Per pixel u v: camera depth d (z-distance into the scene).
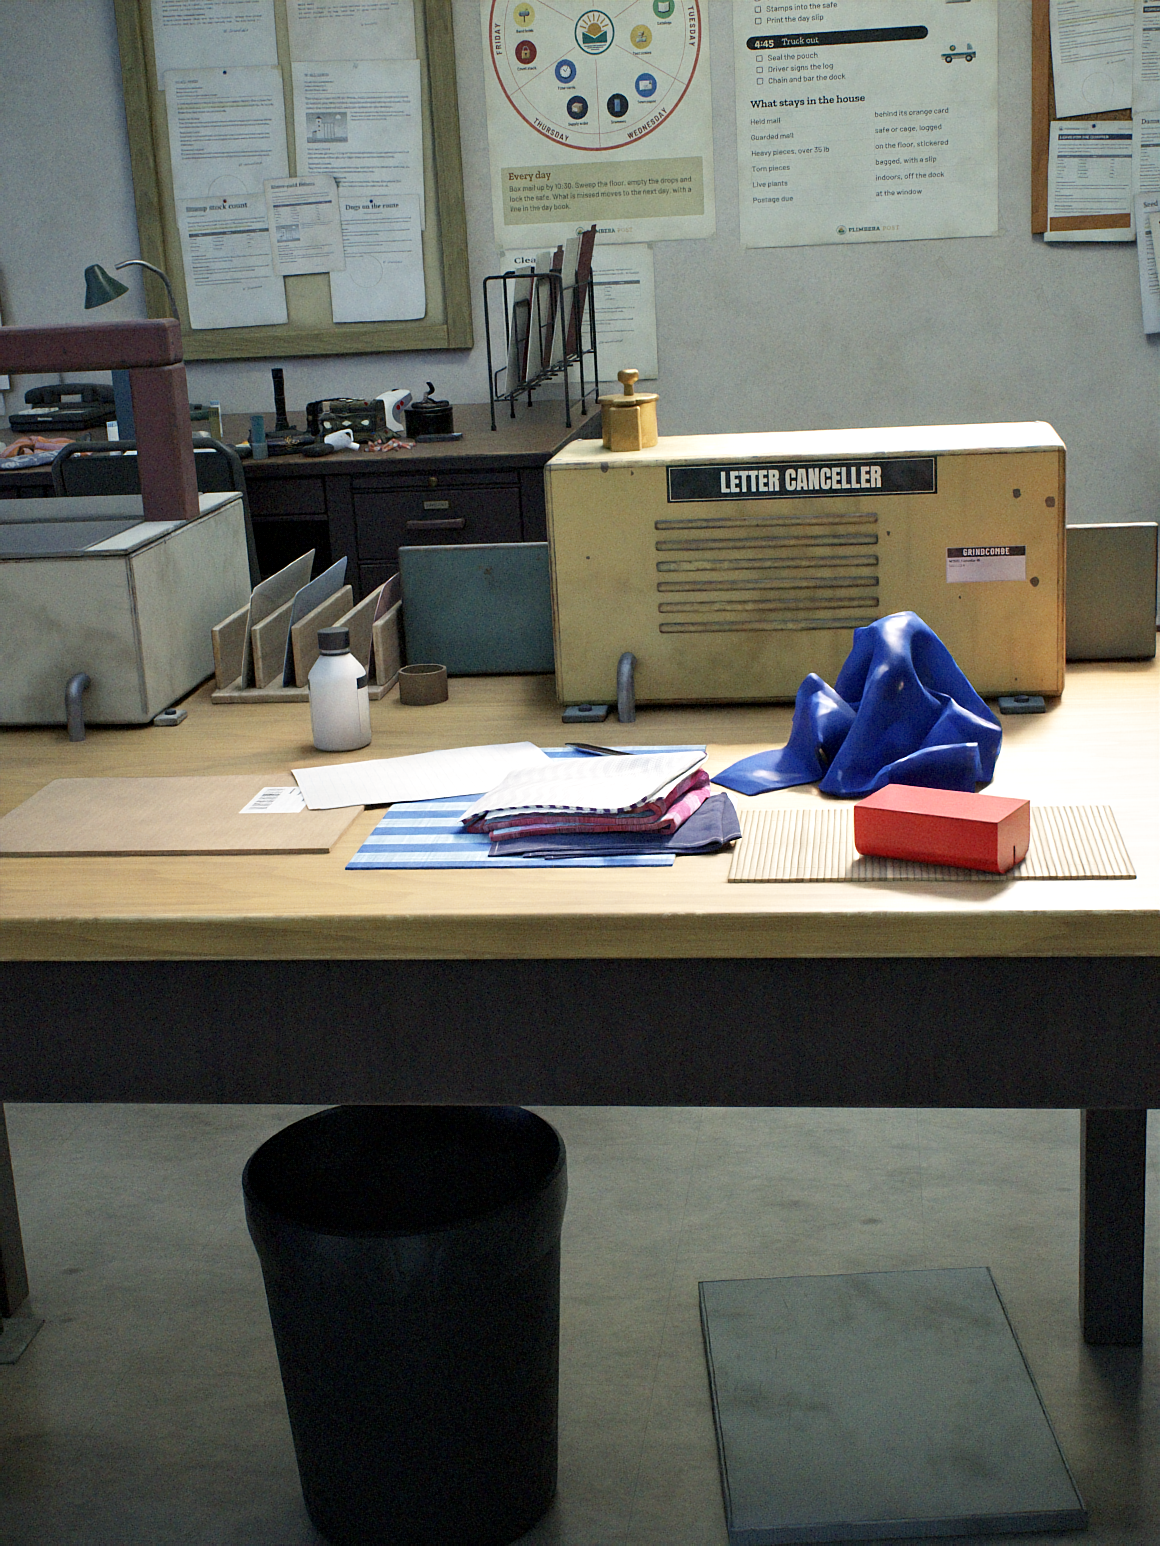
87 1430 2.302
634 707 1.914
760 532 1.888
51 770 1.859
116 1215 2.798
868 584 1.884
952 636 1.890
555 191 5.254
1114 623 2.028
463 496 4.339
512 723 1.935
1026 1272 2.523
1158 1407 2.234
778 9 5.070
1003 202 5.124
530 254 5.304
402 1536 2.022
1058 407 5.237
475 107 5.227
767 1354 2.340
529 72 5.185
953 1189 2.740
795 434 2.001
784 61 5.100
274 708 2.046
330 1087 1.515
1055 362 5.209
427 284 5.346
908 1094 1.458
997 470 1.845
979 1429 2.177
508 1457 2.031
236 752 1.886
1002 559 1.865
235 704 2.072
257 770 1.820
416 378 5.430
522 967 1.470
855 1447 2.158
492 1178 2.198
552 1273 2.040
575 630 1.935
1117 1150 2.295
